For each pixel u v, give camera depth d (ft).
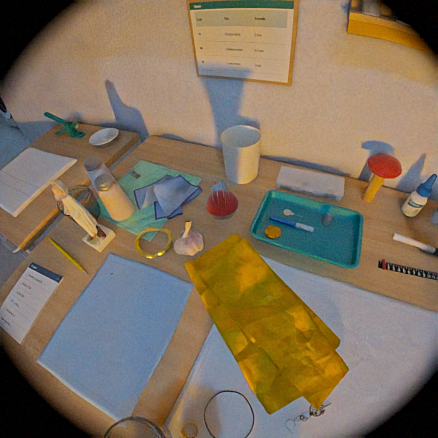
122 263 1.455
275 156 2.002
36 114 3.154
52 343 1.141
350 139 1.603
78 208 1.273
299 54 1.334
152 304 1.274
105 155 2.265
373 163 1.395
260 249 1.457
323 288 1.264
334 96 1.434
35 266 1.457
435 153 1.381
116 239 1.584
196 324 1.193
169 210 1.661
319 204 1.574
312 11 1.126
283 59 1.378
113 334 1.175
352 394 0.924
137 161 2.151
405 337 1.049
